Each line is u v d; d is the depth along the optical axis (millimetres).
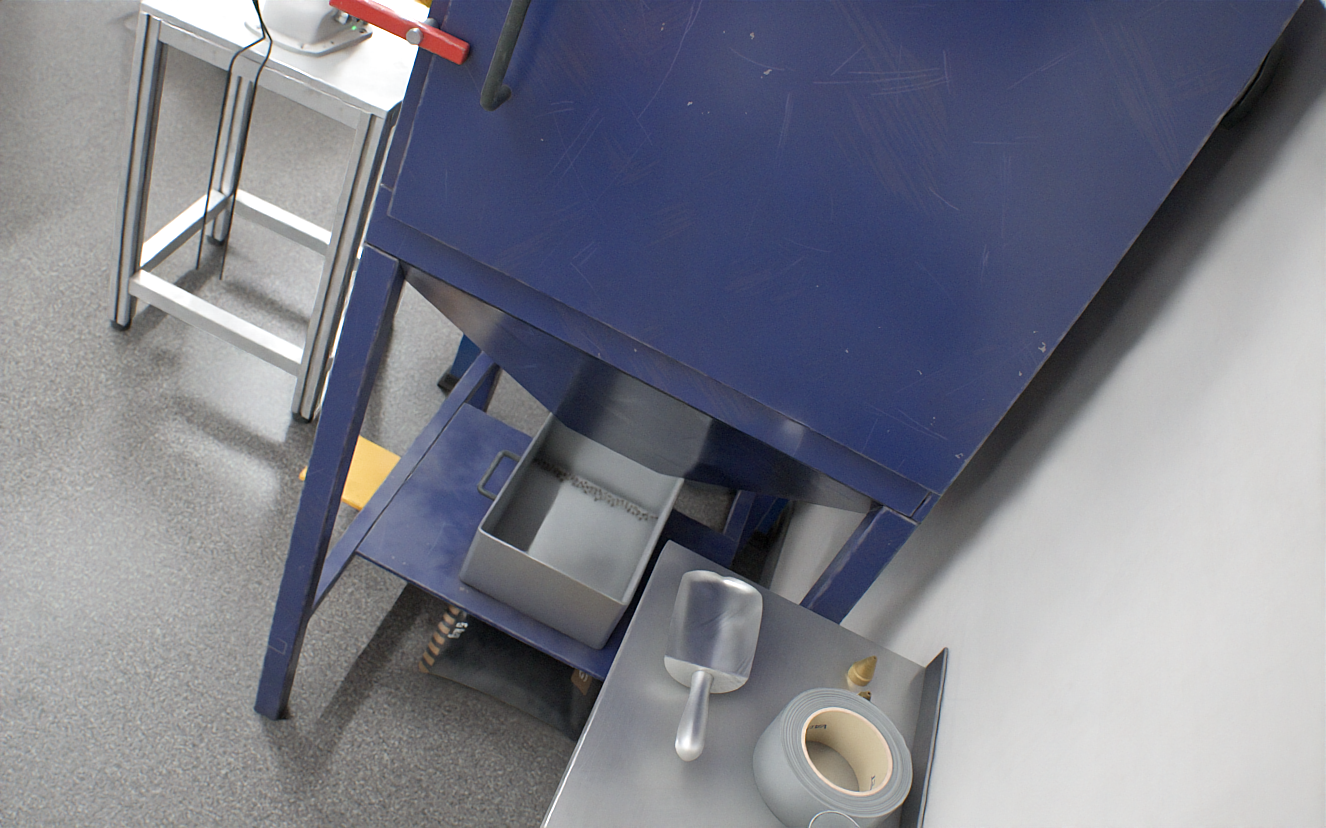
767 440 1087
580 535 1853
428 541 1737
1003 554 1037
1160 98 783
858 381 1001
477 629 1848
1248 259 809
